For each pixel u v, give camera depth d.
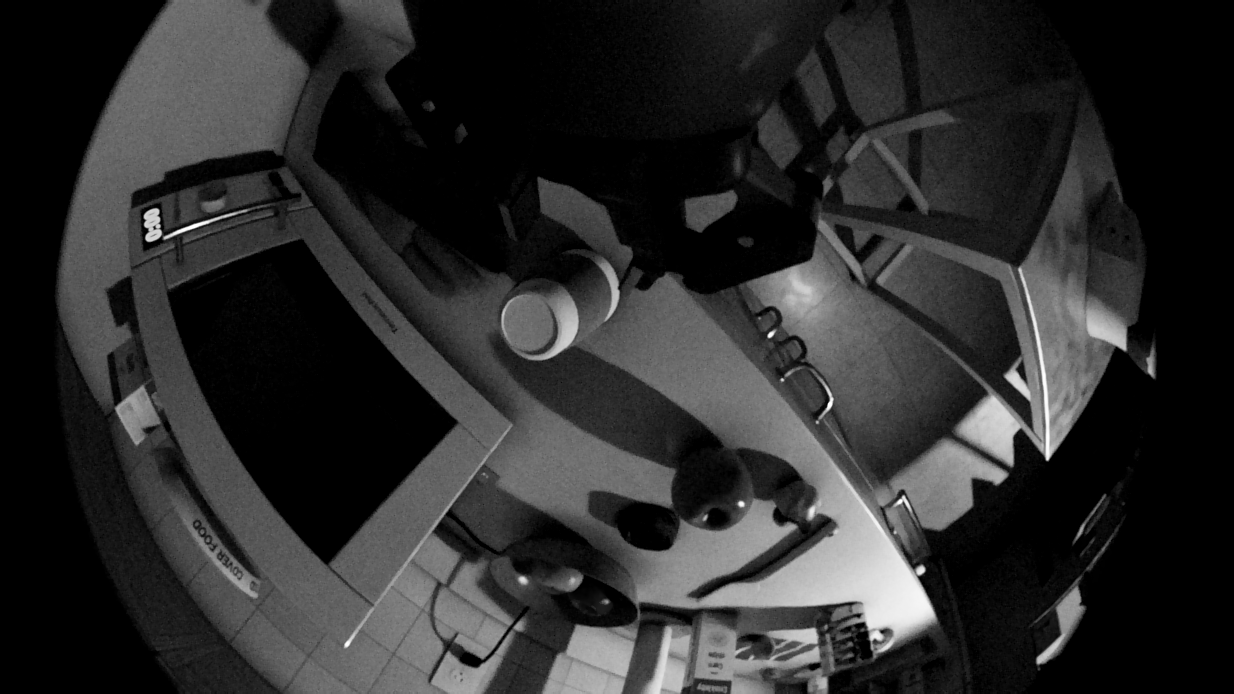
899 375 1.049
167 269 0.117
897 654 0.623
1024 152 0.448
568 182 0.098
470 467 0.281
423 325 0.351
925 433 1.092
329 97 0.262
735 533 0.360
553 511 0.422
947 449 1.076
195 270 0.148
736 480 0.256
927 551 0.531
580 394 0.330
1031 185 0.115
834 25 0.629
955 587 1.277
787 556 0.347
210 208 0.173
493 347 0.335
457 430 0.296
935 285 0.875
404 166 0.248
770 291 1.093
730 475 0.258
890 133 0.569
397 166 0.247
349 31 0.219
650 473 0.349
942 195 0.742
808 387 0.579
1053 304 0.116
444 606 0.441
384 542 0.184
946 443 1.069
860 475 0.467
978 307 0.821
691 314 0.270
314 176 0.314
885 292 0.768
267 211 0.247
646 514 0.361
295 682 0.153
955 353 0.438
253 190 0.238
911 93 0.634
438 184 0.258
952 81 0.519
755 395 0.283
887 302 0.739
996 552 1.086
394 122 0.262
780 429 0.289
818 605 0.401
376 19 0.268
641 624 0.503
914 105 0.650
